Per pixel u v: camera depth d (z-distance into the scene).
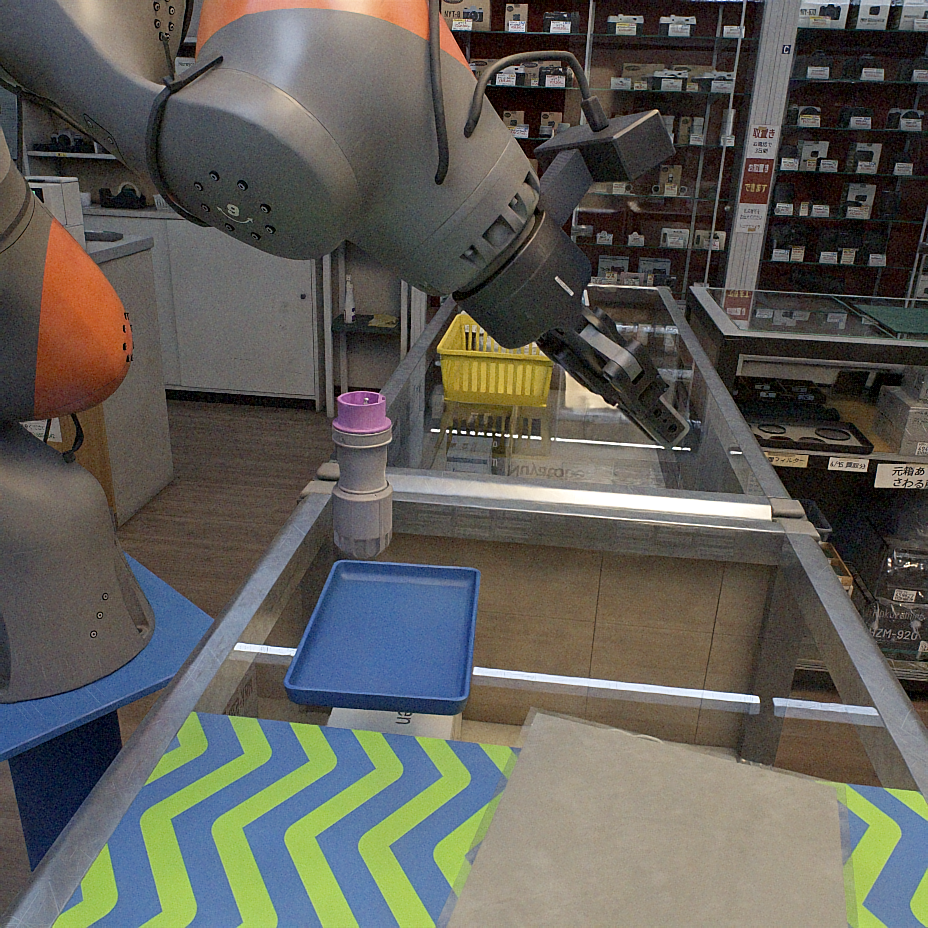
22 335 0.777
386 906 0.476
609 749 0.601
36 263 0.751
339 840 0.518
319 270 3.913
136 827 0.522
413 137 0.416
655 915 0.476
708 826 0.538
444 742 0.604
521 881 0.494
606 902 0.482
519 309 0.483
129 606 0.995
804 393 2.332
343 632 0.721
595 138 0.463
